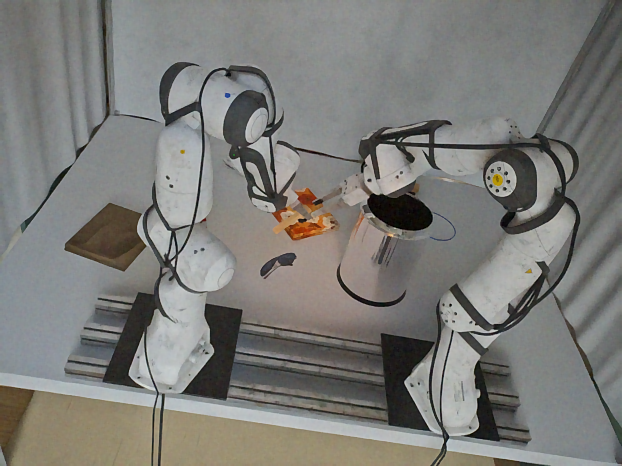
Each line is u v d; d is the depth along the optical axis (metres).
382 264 1.557
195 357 1.256
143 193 1.854
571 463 1.423
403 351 1.483
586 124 1.904
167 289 1.164
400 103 2.157
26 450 1.741
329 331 1.545
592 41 1.937
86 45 1.865
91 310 1.426
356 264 1.612
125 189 1.850
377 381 1.395
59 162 1.819
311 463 1.910
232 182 2.016
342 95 2.150
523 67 2.047
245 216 1.874
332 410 1.307
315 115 2.217
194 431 1.911
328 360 1.463
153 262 1.610
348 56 2.050
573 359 1.666
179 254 1.079
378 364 1.489
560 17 1.918
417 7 1.925
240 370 1.379
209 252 1.068
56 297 1.435
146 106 2.213
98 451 1.786
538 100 2.118
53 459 1.737
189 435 1.896
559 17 1.919
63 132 1.785
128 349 1.303
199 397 1.295
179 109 0.938
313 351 1.476
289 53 2.034
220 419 1.968
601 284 1.672
